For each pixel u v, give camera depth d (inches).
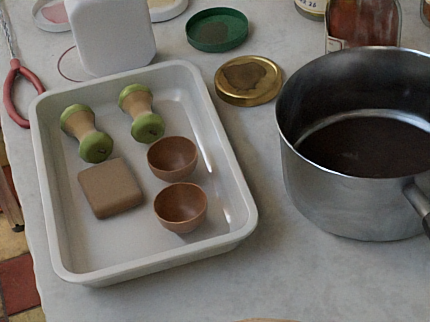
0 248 72.41
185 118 28.44
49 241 23.54
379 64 26.08
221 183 25.81
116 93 29.00
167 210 24.91
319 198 23.30
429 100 26.08
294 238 24.31
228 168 25.21
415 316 21.98
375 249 23.71
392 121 27.15
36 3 34.23
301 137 27.08
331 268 23.39
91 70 30.17
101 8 28.55
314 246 24.02
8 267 70.76
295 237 24.34
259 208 25.31
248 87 28.89
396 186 21.93
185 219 24.92
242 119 28.36
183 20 33.03
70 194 26.33
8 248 72.30
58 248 23.34
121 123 28.60
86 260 24.31
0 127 84.37
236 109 28.77
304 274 23.33
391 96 26.89
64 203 25.85
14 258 71.56
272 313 22.49
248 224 23.20
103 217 25.26
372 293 22.63
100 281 23.00
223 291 23.19
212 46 30.96
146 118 26.85
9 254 71.80
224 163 25.58
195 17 32.49
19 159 28.08
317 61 25.59
